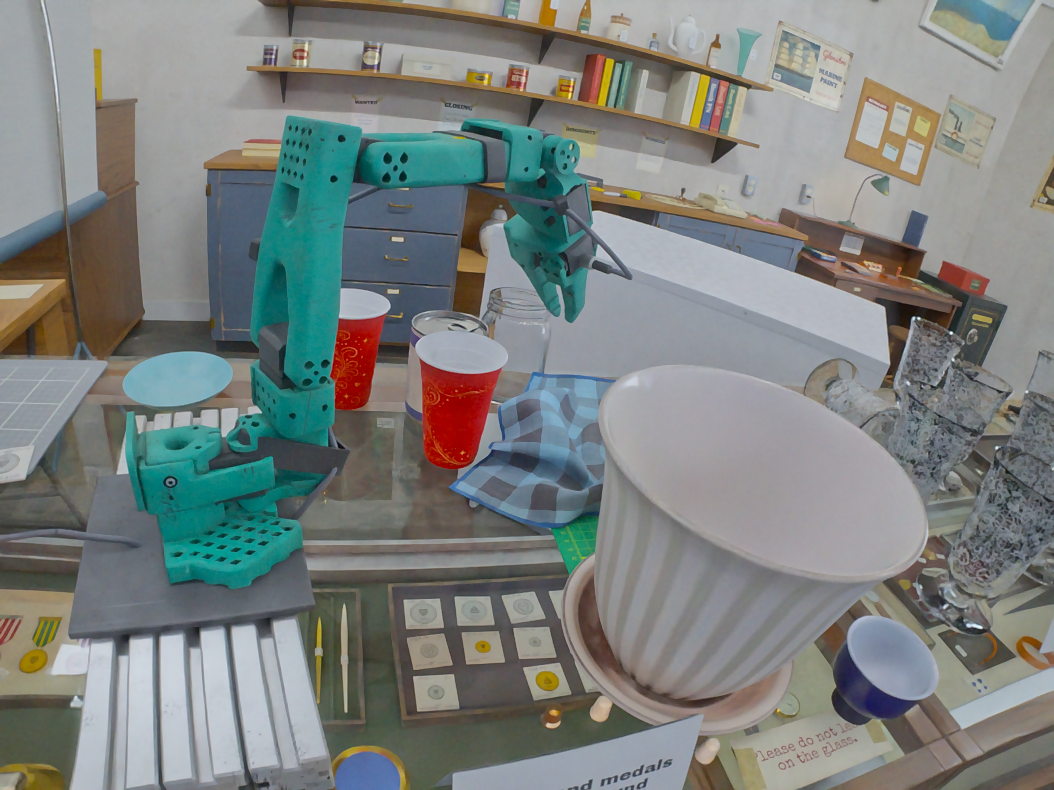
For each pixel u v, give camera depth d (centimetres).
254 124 239.0
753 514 38.7
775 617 24.2
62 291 113.9
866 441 32.8
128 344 244.8
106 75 206.0
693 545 23.6
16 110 111.3
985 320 337.9
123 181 214.8
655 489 39.1
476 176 32.2
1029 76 309.6
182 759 21.6
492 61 250.5
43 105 121.9
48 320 111.0
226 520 33.2
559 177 37.7
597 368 139.9
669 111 273.1
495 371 47.9
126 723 22.3
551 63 256.6
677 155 294.8
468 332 56.9
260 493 33.6
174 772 20.9
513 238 43.3
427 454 52.7
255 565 31.1
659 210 259.6
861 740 32.0
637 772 25.8
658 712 30.4
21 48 110.4
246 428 31.7
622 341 133.8
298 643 29.1
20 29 109.5
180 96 222.0
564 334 141.8
